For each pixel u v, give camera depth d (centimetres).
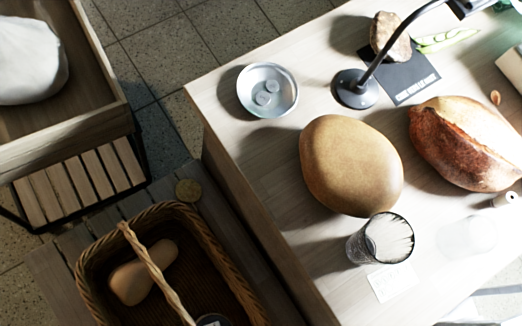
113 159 173.6
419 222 98.4
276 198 94.8
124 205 121.3
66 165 170.3
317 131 90.8
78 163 171.1
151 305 115.1
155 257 112.6
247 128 97.9
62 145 113.8
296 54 104.6
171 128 191.7
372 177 88.4
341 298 91.5
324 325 107.7
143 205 122.0
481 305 192.3
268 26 212.0
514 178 95.8
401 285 93.9
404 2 113.2
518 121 109.1
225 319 101.1
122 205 121.2
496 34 115.0
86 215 177.2
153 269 85.3
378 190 87.9
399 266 94.9
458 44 112.4
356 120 92.7
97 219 119.3
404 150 102.4
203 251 120.6
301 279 104.0
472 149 92.8
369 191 87.7
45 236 172.9
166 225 121.0
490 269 98.0
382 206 88.3
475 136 93.2
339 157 89.2
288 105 99.6
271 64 100.4
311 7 218.4
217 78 100.0
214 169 121.7
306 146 90.6
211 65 202.2
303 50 105.1
